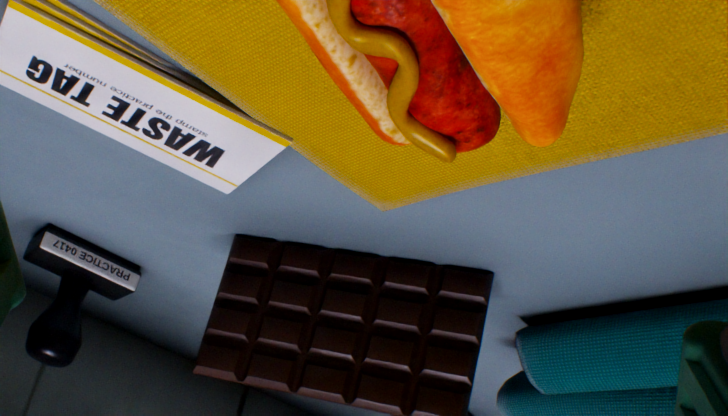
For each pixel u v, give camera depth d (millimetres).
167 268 516
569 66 208
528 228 361
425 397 384
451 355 389
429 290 407
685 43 244
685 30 240
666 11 236
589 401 401
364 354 402
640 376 377
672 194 312
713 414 67
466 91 218
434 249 400
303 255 429
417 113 223
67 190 459
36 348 494
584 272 379
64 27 318
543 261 381
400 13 199
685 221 325
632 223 336
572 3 200
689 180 303
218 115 338
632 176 310
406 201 361
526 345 422
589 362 395
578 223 347
